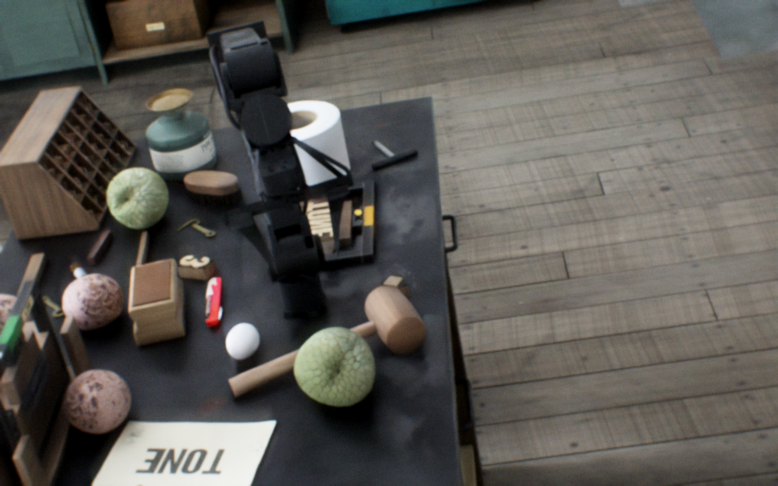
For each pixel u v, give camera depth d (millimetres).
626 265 3483
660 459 2811
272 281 1830
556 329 3285
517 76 4647
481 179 4032
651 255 3505
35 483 1560
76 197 2195
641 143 4059
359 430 1620
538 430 2961
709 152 3938
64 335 1753
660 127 4130
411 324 1715
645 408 2965
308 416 1661
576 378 3102
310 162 2150
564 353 3194
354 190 2143
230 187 2180
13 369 1611
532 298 3423
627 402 2994
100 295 1888
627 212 3717
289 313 1860
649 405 2972
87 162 2275
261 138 1556
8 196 2172
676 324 3219
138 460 1639
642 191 3805
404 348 1729
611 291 3390
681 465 2784
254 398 1714
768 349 3080
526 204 3852
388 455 1569
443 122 4425
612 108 4306
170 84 5132
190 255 2071
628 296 3357
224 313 1906
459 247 3705
